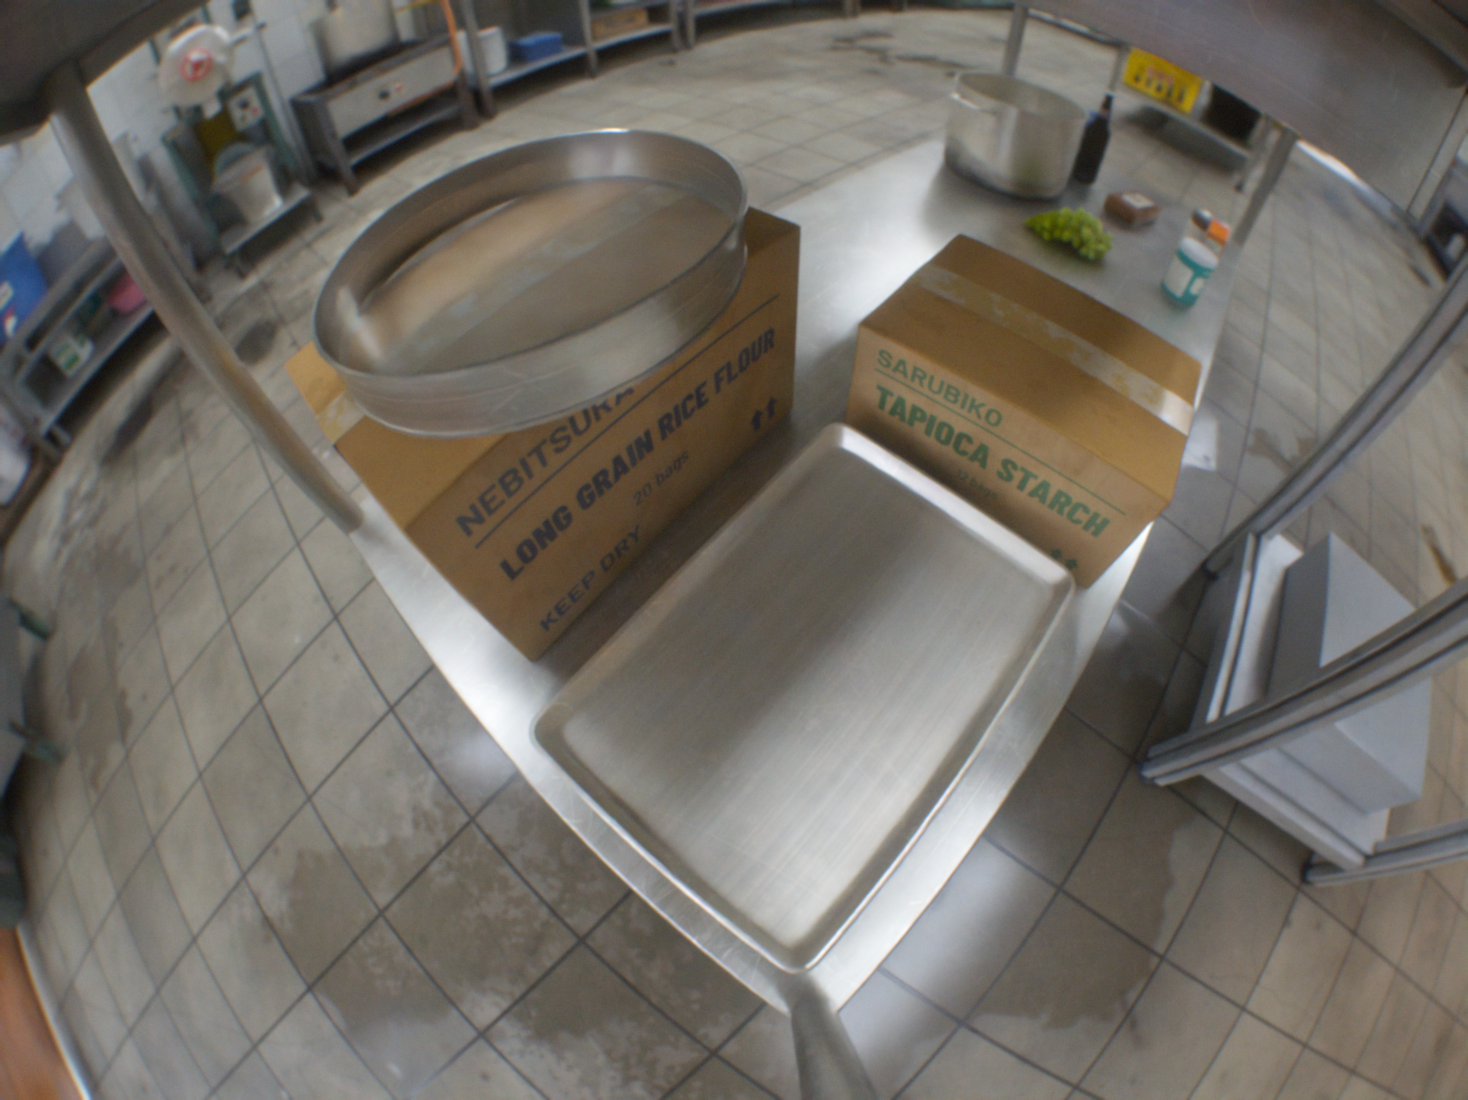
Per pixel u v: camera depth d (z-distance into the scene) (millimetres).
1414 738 399
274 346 1081
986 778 469
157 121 878
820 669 451
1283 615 586
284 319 1138
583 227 451
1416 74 121
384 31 1204
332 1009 454
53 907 351
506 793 634
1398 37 113
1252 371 1061
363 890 550
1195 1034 453
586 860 601
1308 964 467
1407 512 880
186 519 824
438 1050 455
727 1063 485
